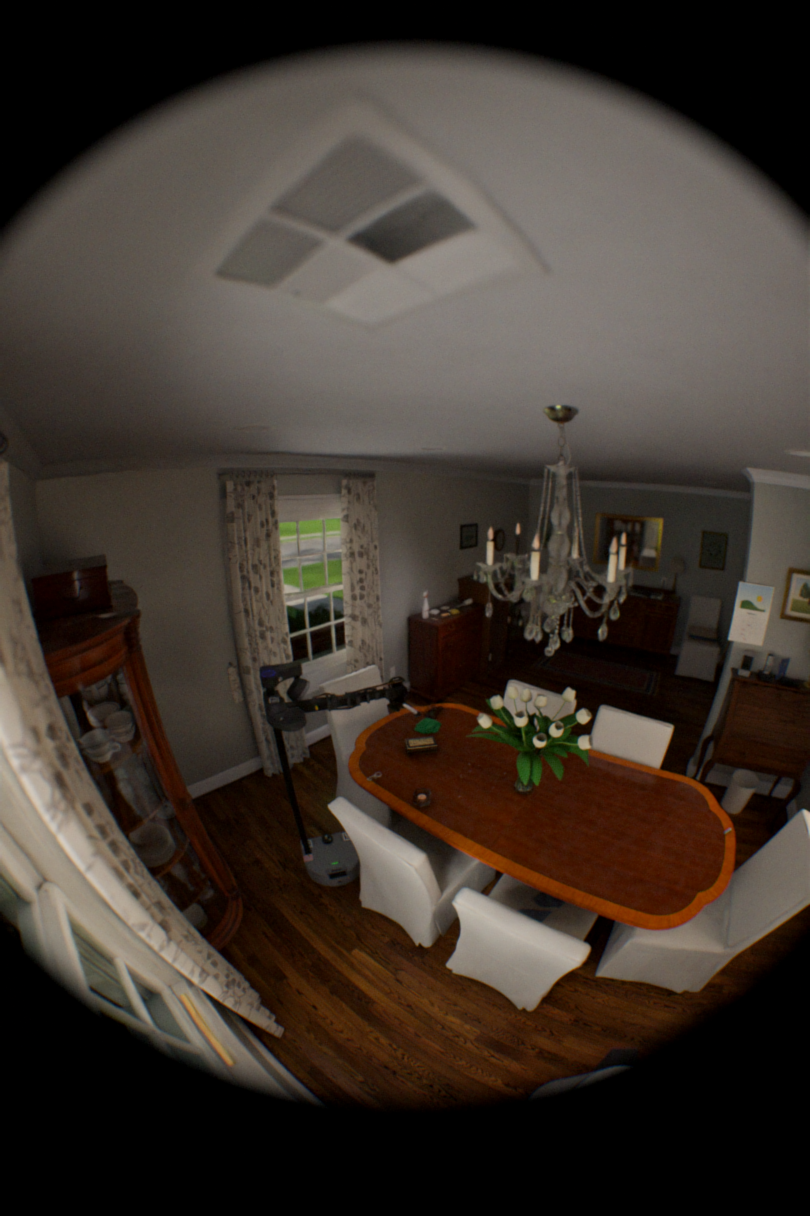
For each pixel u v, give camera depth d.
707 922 0.752
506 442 1.989
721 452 1.412
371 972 1.096
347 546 2.916
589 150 0.145
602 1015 0.688
